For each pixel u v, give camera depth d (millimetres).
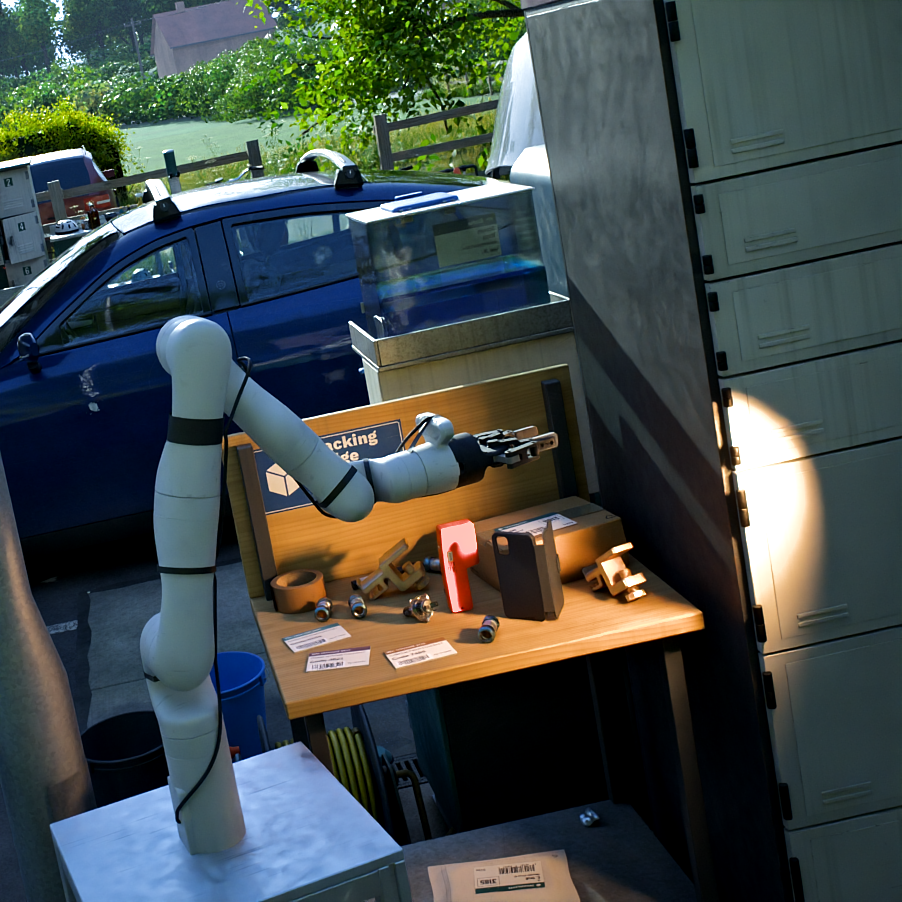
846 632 2163
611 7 2203
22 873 2401
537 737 3149
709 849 2348
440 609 2475
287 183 6093
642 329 2351
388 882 1890
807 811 2196
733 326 2091
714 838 2504
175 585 1922
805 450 2122
